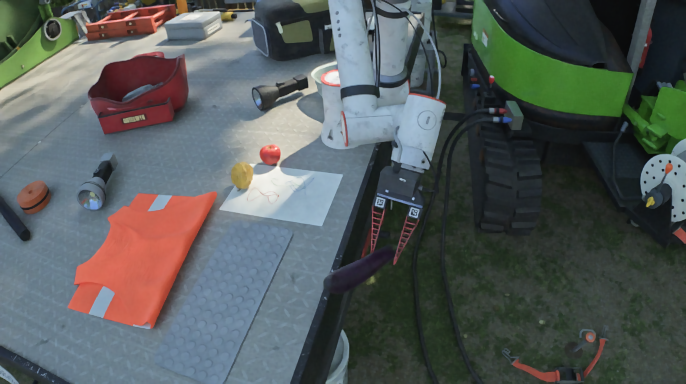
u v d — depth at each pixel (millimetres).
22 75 2200
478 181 2572
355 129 861
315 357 797
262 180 1184
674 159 1390
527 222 2044
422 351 1753
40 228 1053
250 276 914
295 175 1195
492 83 2299
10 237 1023
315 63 1812
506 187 2003
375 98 882
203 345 776
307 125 1404
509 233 2152
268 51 1787
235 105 1546
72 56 2324
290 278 912
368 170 1180
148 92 1386
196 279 913
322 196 1120
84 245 998
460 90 3619
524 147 2136
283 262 948
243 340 788
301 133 1367
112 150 1359
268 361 755
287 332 805
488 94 2186
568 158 2375
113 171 1258
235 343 781
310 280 906
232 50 2016
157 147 1352
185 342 780
